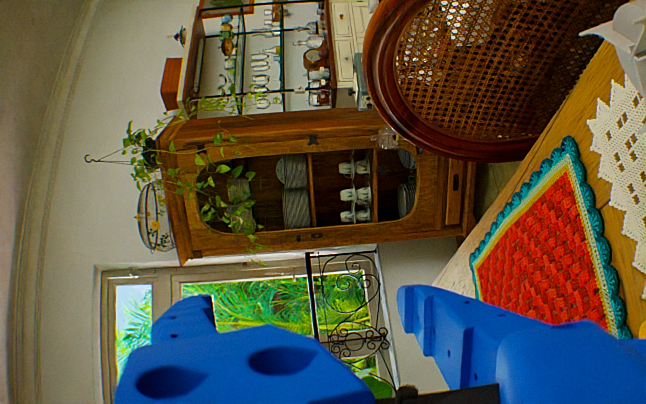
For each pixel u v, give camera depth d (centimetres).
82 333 248.0
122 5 373.2
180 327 7.7
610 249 40.9
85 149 304.5
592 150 42.8
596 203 42.9
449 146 77.2
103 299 272.7
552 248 51.9
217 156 235.9
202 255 256.3
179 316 8.3
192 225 247.6
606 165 40.5
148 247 257.5
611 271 40.8
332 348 288.0
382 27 54.5
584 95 43.2
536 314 56.5
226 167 220.7
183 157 231.8
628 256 38.3
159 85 338.4
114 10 369.4
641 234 36.2
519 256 60.7
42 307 248.3
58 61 312.1
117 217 286.9
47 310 248.4
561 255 49.5
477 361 7.8
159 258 280.4
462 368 8.1
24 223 255.5
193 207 243.7
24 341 228.9
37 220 268.9
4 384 196.3
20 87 252.3
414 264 305.8
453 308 9.1
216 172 226.7
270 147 240.6
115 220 285.7
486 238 71.1
